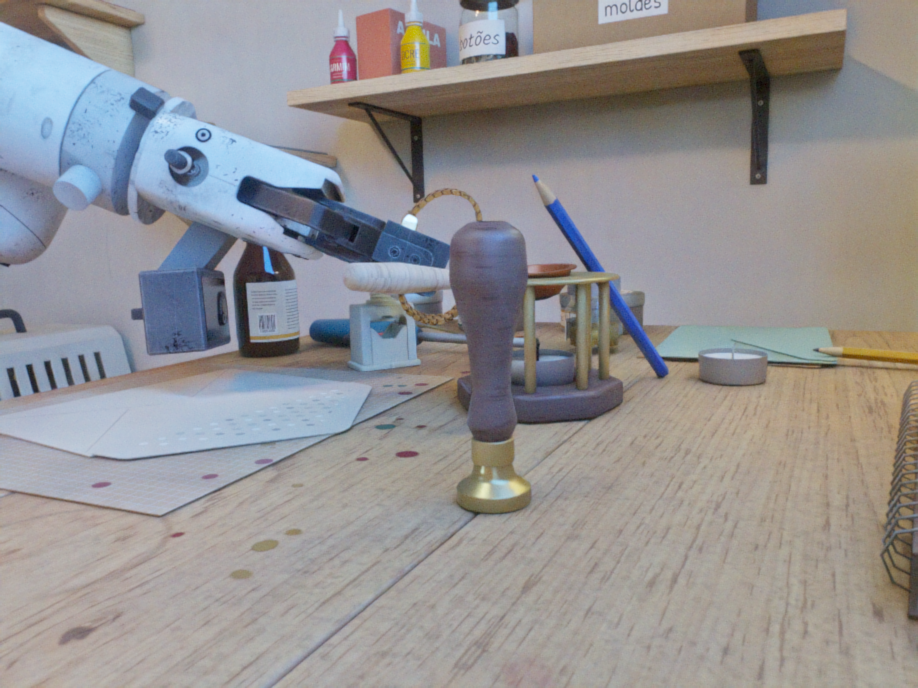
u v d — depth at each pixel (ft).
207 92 4.292
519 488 0.764
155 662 0.505
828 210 2.925
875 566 0.612
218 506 0.800
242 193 1.249
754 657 0.488
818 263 2.969
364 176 3.888
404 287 0.986
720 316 3.173
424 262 1.314
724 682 0.463
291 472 0.909
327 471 0.908
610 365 1.561
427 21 3.590
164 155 1.159
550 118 3.383
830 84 2.856
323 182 1.245
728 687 0.457
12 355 4.182
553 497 0.794
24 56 1.229
